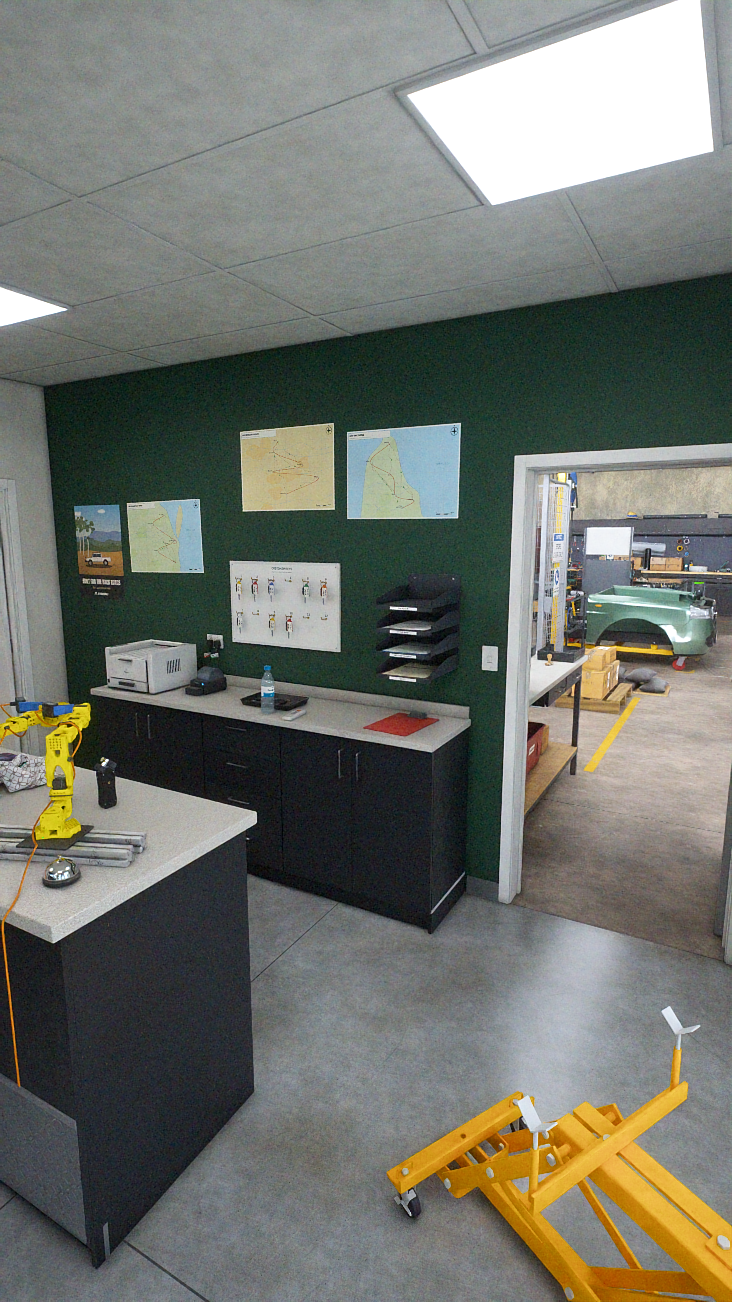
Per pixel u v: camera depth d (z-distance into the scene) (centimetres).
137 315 291.3
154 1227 173.9
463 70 135.1
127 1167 169.9
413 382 308.9
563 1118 151.0
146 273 244.2
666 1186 135.2
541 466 285.8
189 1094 188.4
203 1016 190.9
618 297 262.4
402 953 287.1
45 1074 157.9
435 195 187.9
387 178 178.9
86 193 186.6
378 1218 176.2
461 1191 178.1
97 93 144.2
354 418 326.5
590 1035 240.2
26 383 423.2
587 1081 220.1
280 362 342.1
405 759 290.9
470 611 312.5
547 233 211.9
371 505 329.1
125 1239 171.0
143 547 409.6
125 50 131.4
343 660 351.2
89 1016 155.2
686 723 632.7
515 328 283.2
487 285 255.4
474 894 333.6
